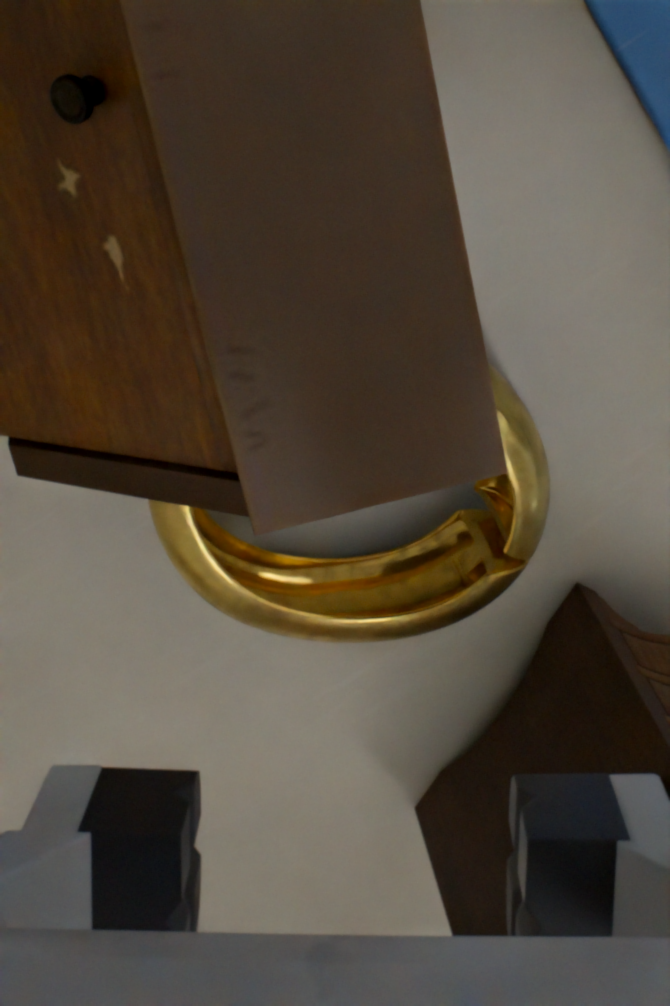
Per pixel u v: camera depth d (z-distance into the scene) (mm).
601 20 290
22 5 189
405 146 185
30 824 144
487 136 304
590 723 307
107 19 183
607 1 289
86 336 207
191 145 180
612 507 334
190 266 185
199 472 205
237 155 182
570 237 313
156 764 334
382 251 188
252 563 316
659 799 153
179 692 329
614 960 108
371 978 105
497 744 332
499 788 323
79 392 212
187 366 199
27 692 323
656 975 106
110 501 313
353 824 348
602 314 320
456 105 301
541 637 341
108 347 206
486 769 331
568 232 313
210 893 347
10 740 326
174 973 105
